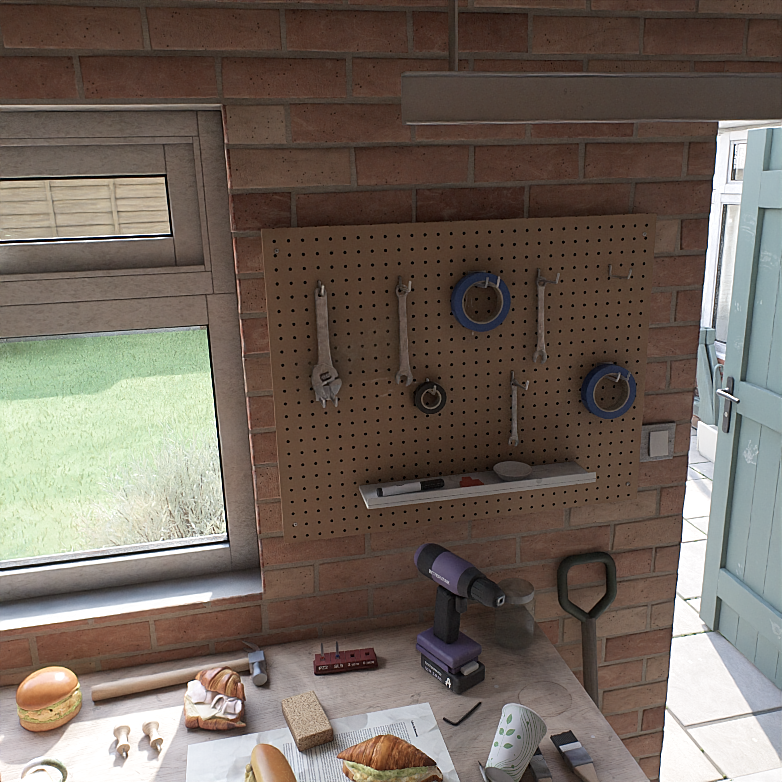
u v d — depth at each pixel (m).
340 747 1.265
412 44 1.307
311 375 1.396
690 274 1.545
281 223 1.334
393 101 1.325
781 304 2.487
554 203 1.439
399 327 1.389
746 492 2.747
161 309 1.433
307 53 1.273
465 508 1.545
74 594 1.538
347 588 1.566
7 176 1.330
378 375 1.426
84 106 1.240
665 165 1.469
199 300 1.445
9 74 1.181
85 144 1.330
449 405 1.475
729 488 2.820
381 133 1.332
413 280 1.391
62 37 1.184
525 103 1.007
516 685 1.408
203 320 1.457
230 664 1.453
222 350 1.480
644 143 1.448
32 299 1.378
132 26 1.202
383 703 1.369
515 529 1.615
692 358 1.602
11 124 1.295
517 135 1.387
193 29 1.222
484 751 1.249
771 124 4.435
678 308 1.559
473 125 1.365
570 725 1.302
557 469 1.531
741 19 1.424
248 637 1.543
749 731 2.476
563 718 1.320
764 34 1.442
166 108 1.309
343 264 1.354
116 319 1.420
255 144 1.293
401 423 1.463
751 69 1.455
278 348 1.369
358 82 1.300
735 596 2.824
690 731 2.484
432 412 1.437
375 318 1.394
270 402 1.418
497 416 1.505
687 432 1.647
